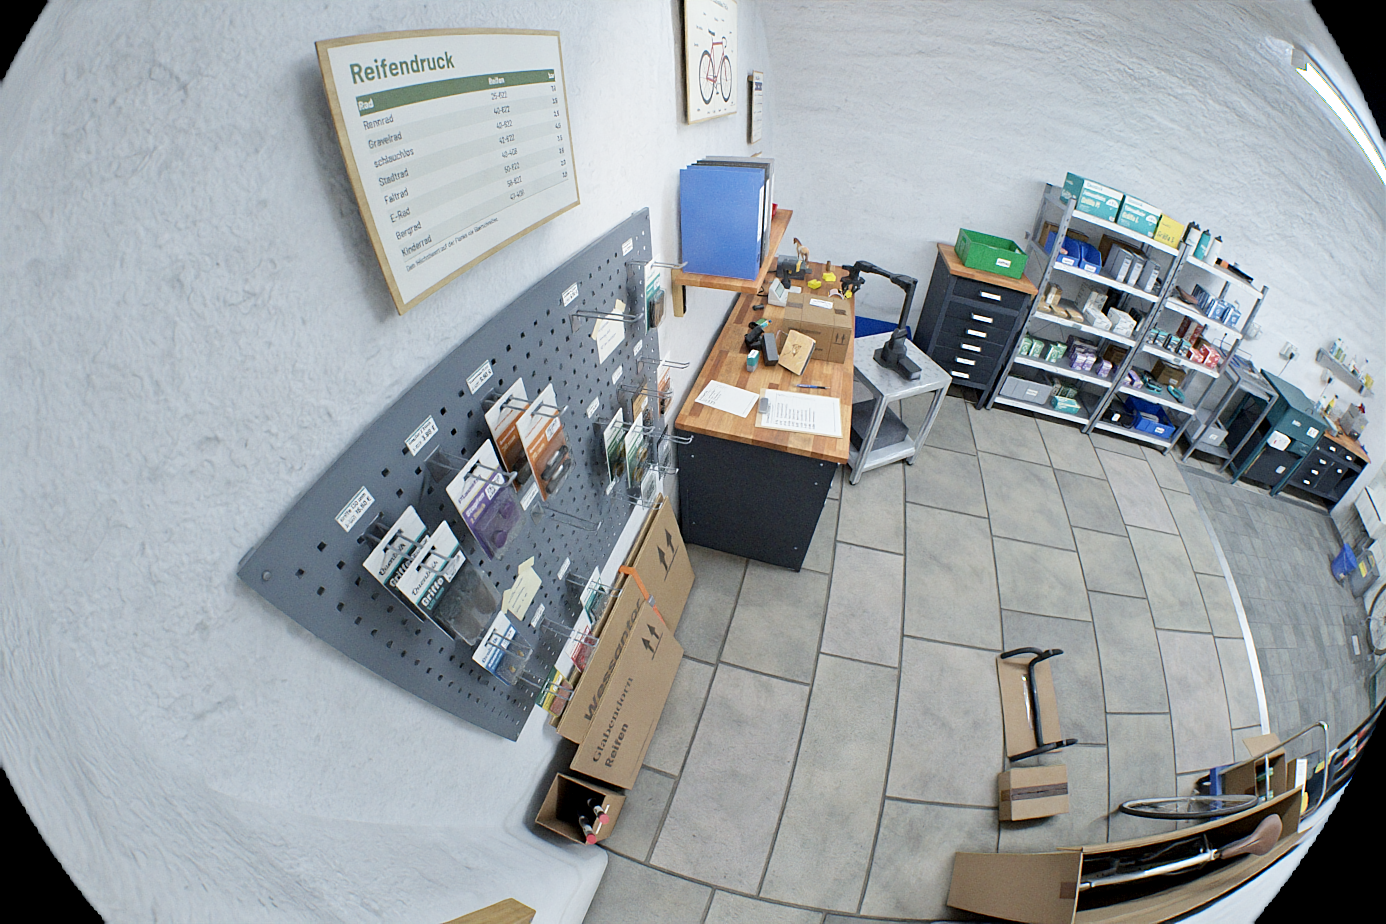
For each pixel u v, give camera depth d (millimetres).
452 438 551
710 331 1976
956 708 1433
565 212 741
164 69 127
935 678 1547
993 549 1987
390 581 432
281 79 229
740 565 2049
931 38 1513
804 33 1770
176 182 181
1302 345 1425
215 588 272
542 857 765
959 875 905
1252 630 1160
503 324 605
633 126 872
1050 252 2064
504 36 422
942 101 1917
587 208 804
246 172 238
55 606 107
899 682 1564
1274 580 1296
